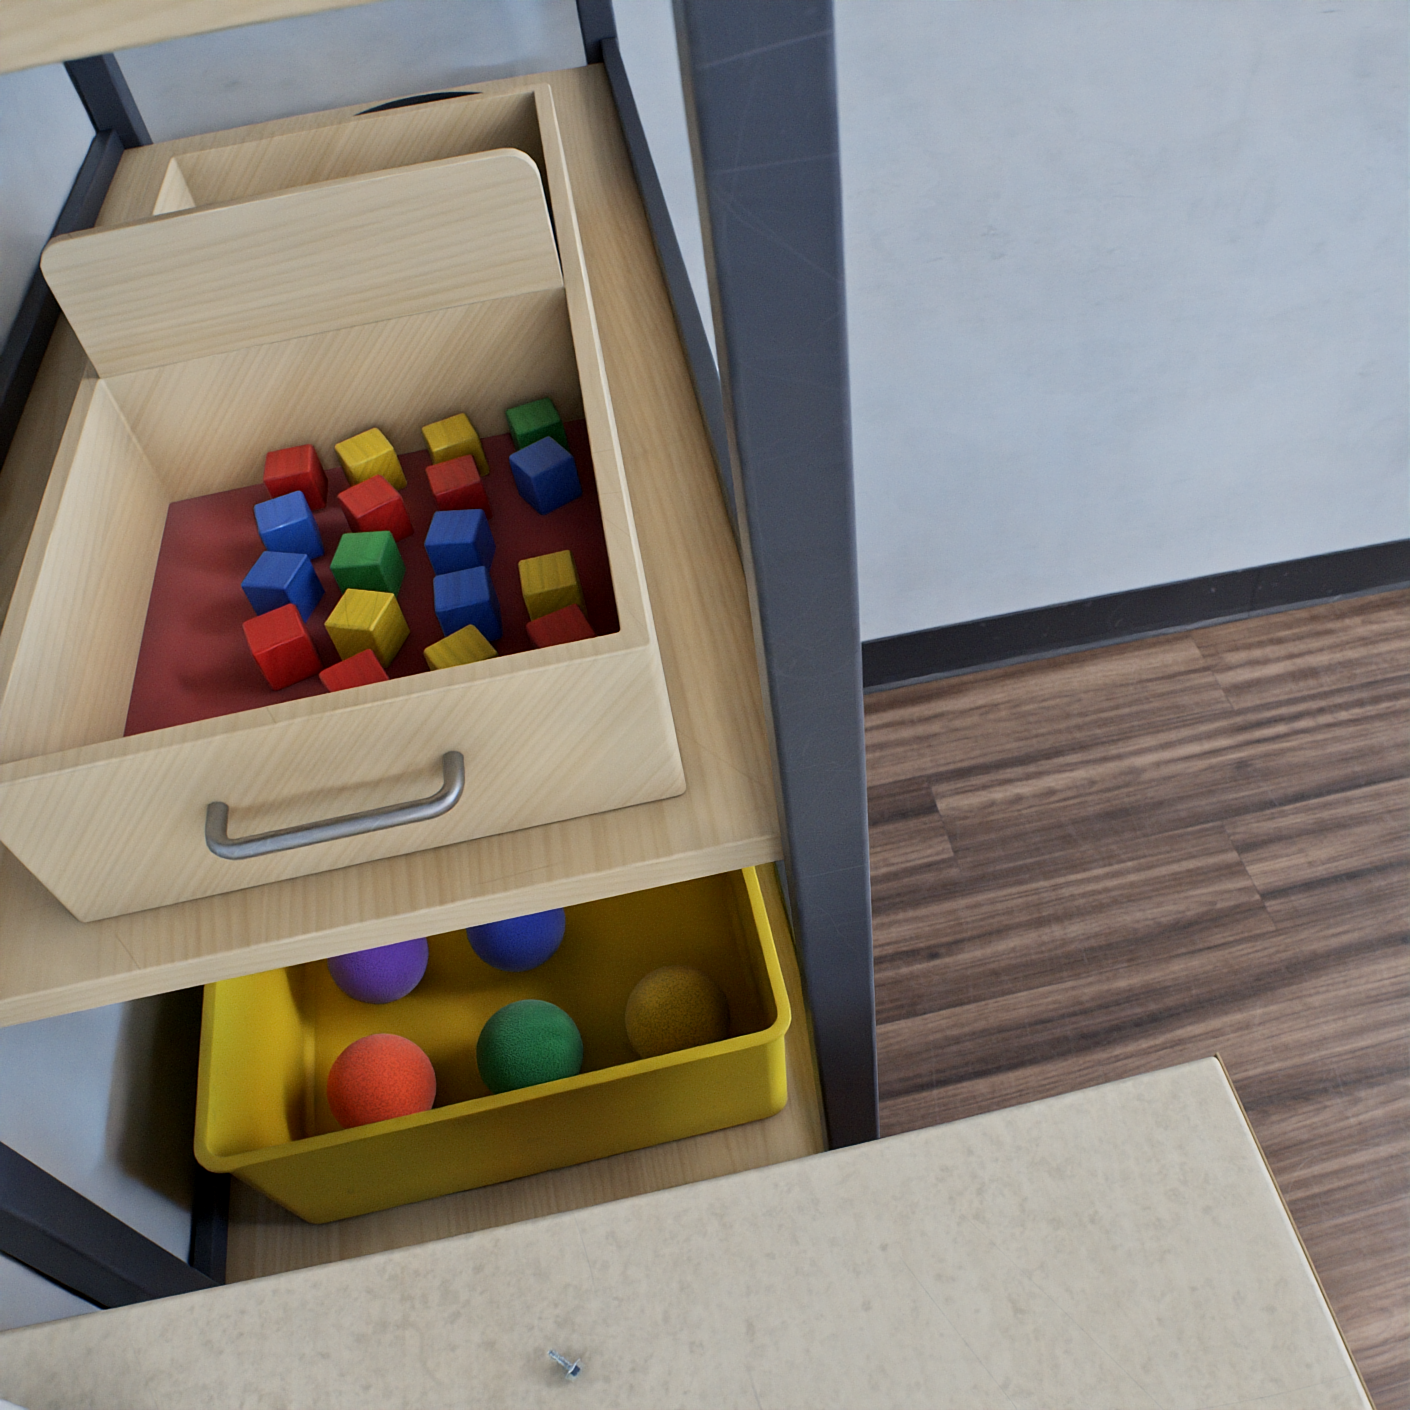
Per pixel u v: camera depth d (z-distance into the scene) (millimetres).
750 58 226
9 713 426
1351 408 1558
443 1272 457
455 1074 813
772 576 332
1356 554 1782
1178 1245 451
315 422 602
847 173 1173
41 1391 434
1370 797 1617
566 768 461
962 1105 1383
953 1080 1402
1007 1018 1446
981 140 1175
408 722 423
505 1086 752
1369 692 1731
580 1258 459
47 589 471
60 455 518
